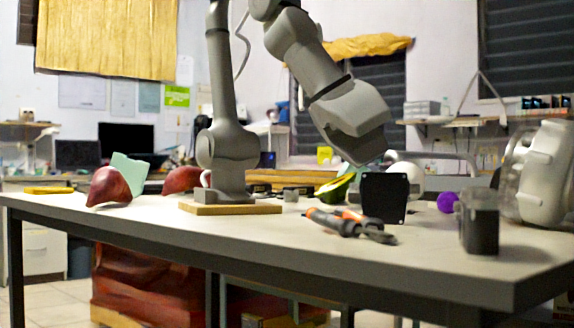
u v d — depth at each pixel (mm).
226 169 1036
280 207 1026
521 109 3206
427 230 785
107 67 4629
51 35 4283
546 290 486
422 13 3907
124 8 4698
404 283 517
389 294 585
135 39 4787
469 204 539
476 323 506
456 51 3716
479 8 3591
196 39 5283
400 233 751
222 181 1039
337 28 4491
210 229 780
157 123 5023
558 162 744
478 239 530
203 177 1060
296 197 1309
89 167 4414
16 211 1475
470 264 516
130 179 1318
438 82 3823
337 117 818
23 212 1431
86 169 4396
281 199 1426
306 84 887
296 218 948
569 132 759
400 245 640
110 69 4642
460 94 3701
